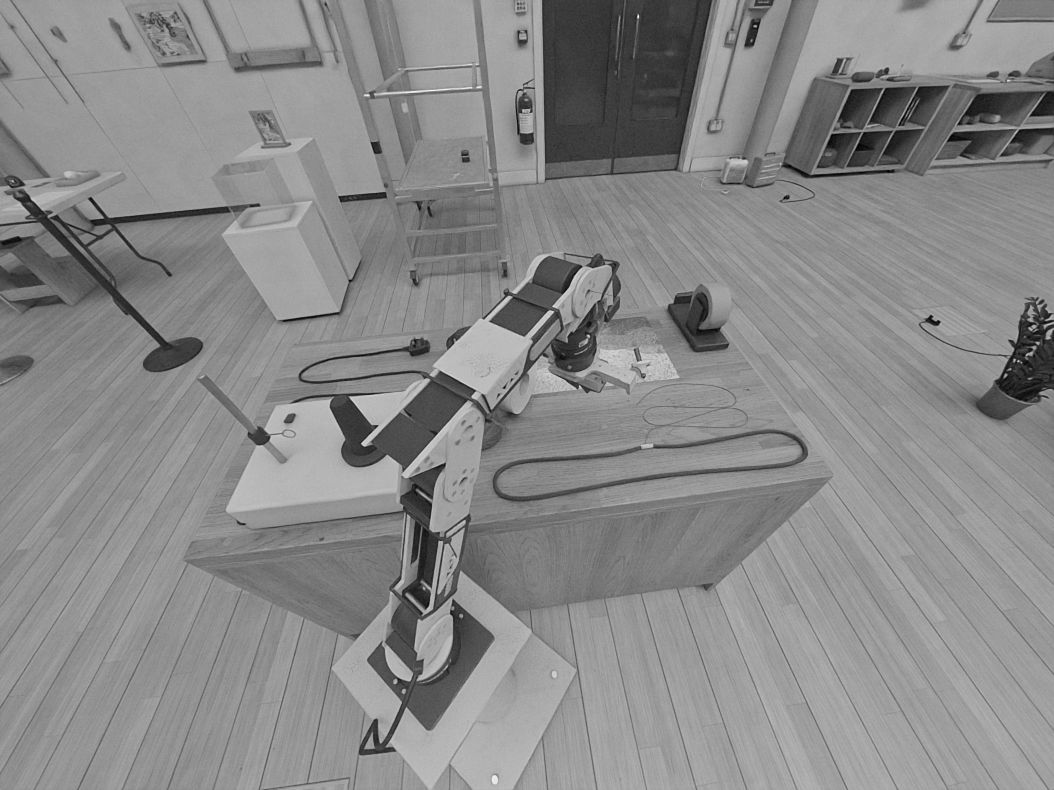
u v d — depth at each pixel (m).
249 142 3.474
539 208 3.628
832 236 3.015
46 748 1.014
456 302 2.523
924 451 1.587
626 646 1.148
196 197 3.743
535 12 3.133
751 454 0.731
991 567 1.257
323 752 1.001
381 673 0.547
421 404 0.337
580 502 0.674
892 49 3.606
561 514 0.668
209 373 2.111
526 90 3.529
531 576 0.904
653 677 1.092
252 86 3.189
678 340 0.981
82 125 3.217
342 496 0.607
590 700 1.061
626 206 3.587
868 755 0.956
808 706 1.031
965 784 0.909
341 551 0.672
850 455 1.588
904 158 3.930
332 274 2.428
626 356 0.943
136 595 1.295
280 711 1.064
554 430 0.790
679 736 1.000
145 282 2.903
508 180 4.073
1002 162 3.965
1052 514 1.373
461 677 0.541
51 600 1.289
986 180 3.817
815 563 1.293
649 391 0.858
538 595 1.034
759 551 1.329
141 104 3.173
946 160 3.936
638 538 0.803
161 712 1.068
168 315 2.554
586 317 0.469
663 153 4.158
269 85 3.199
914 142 3.814
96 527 1.479
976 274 2.553
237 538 0.649
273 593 0.787
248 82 3.167
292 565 0.692
